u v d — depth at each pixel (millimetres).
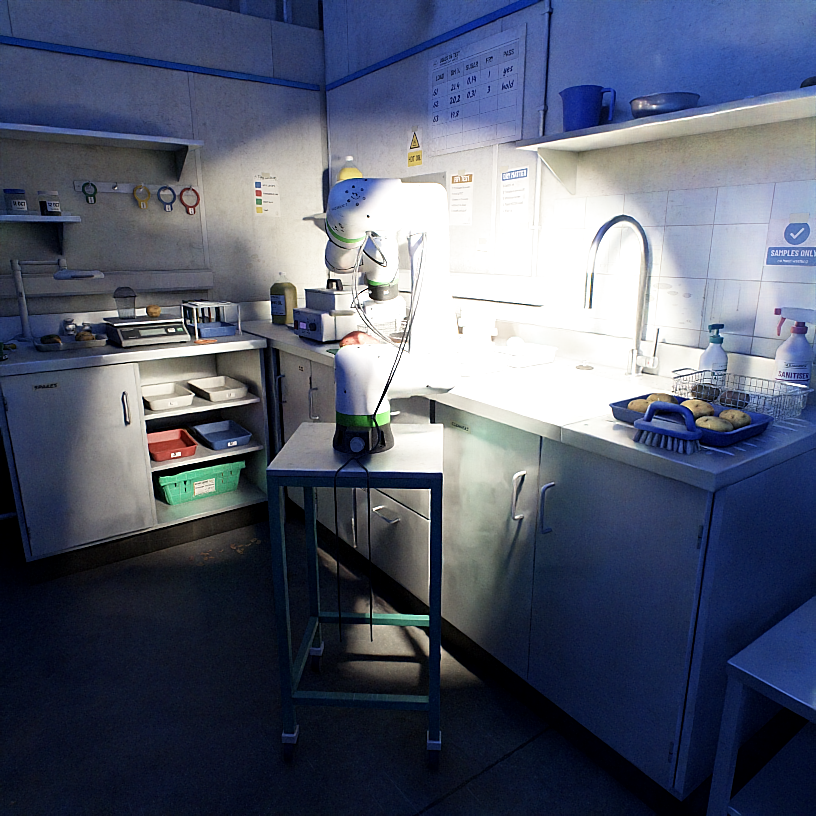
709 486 1111
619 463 1295
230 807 1451
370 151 3033
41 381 2221
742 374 1679
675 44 1721
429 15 2539
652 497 1242
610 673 1406
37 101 2579
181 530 2708
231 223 3155
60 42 2586
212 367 3231
